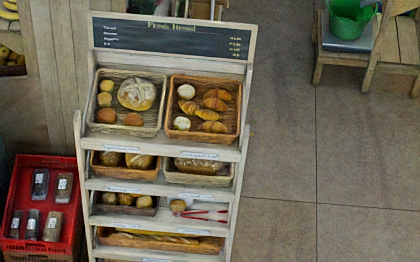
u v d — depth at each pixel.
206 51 3.872
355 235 5.300
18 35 4.375
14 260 4.697
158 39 3.830
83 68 4.536
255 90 6.021
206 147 3.794
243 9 6.543
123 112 3.883
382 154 5.723
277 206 5.407
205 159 4.008
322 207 5.422
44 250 4.596
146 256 4.531
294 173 5.580
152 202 4.322
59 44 4.400
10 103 4.820
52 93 4.717
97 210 4.307
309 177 5.566
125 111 3.886
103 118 3.798
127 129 3.769
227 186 4.058
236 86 3.984
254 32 3.756
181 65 3.968
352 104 5.993
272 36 6.375
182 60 3.941
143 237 4.565
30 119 4.924
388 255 5.219
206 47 3.851
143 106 3.849
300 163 5.635
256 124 5.825
